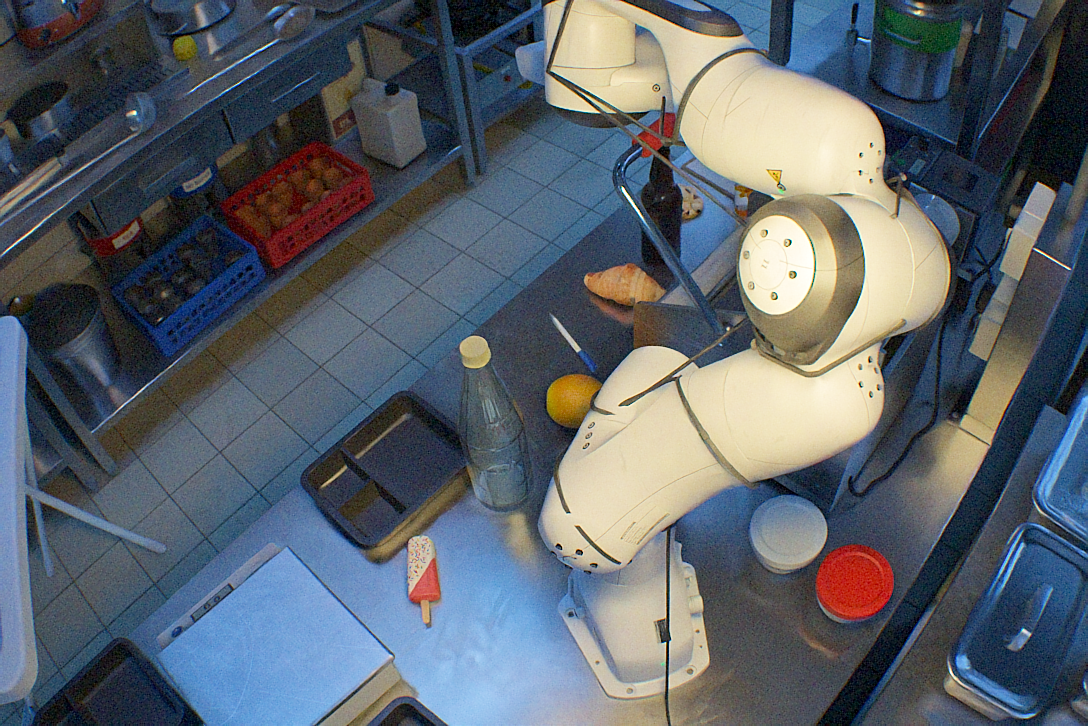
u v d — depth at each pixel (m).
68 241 2.640
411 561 1.166
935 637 1.026
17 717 1.860
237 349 2.664
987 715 0.924
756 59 0.702
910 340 1.031
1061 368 2.300
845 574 1.043
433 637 1.115
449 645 1.105
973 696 0.911
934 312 0.656
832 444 0.649
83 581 2.147
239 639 1.033
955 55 1.641
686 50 0.720
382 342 2.625
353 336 2.652
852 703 1.771
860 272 0.568
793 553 1.073
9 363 1.495
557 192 2.997
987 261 1.456
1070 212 0.995
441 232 2.918
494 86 2.904
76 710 1.010
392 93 2.667
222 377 2.594
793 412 0.648
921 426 1.248
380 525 1.231
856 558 1.056
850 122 0.618
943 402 1.271
